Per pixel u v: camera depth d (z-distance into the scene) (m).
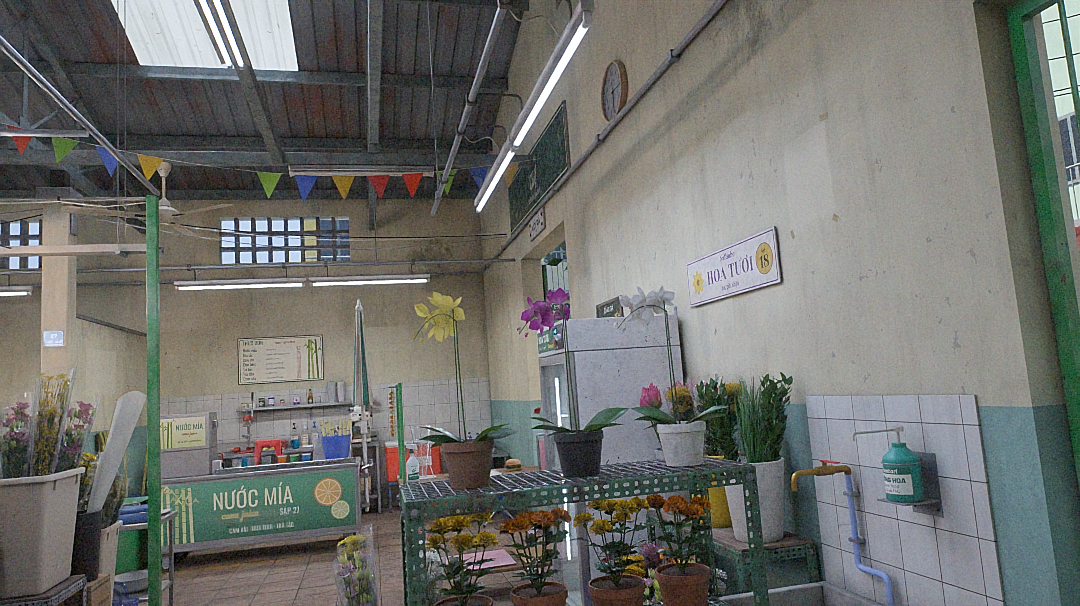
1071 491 1.730
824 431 2.520
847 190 2.362
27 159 5.588
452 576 1.650
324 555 6.429
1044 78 1.879
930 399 2.038
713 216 3.270
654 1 3.815
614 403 3.473
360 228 9.401
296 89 7.374
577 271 5.394
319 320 9.130
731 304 3.141
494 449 8.346
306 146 8.122
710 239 3.307
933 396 2.027
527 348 7.238
